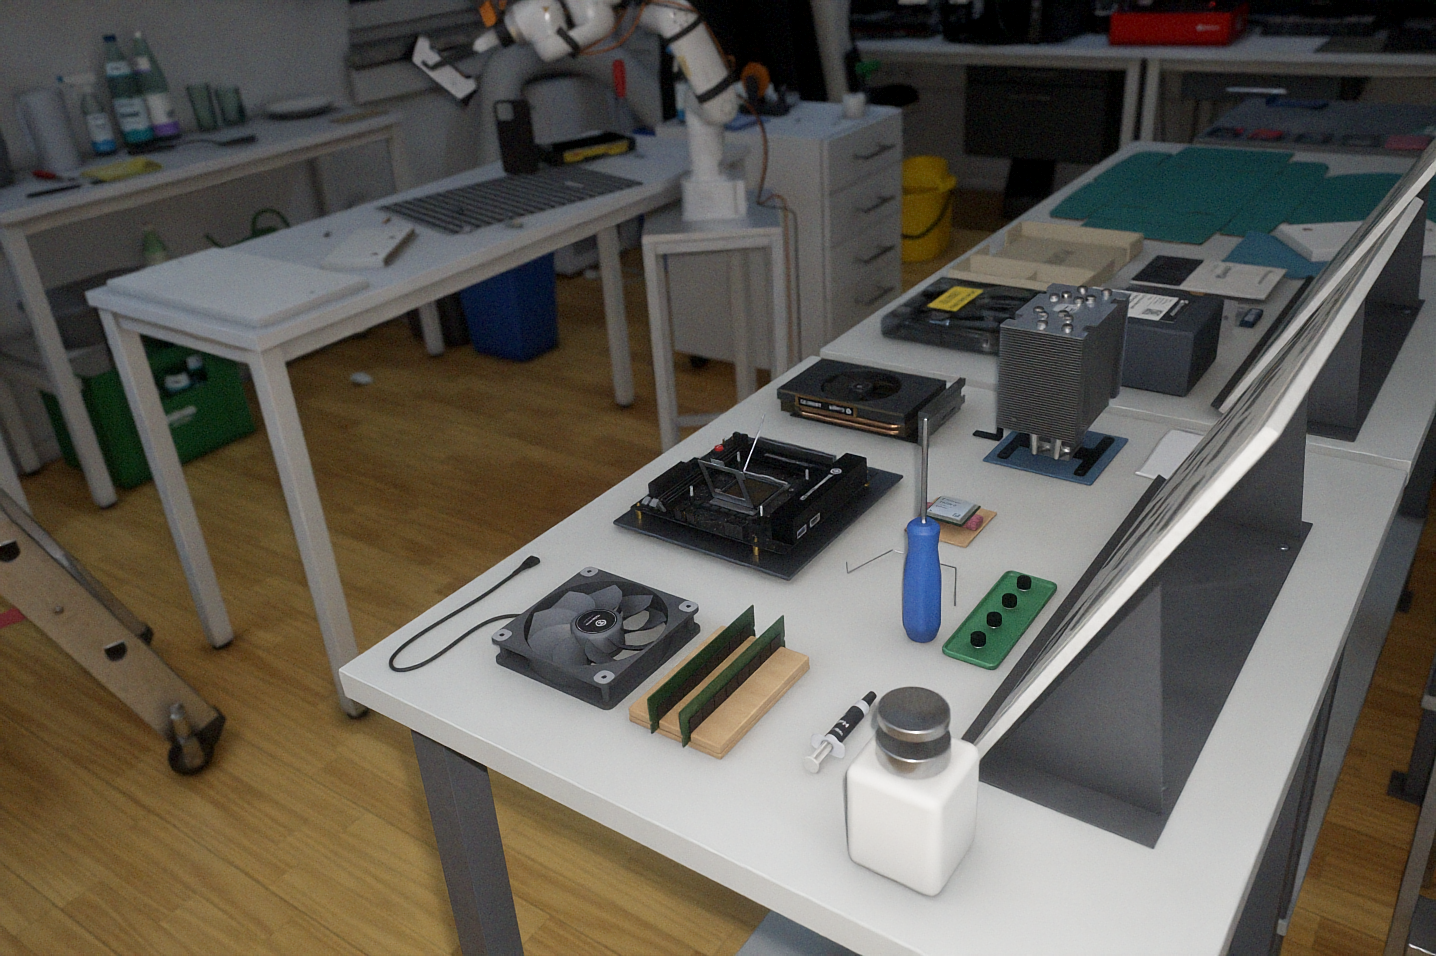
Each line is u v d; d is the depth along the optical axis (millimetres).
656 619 949
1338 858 1785
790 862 729
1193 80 3828
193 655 2450
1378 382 1274
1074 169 4966
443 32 4213
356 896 1841
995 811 756
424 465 3166
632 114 4708
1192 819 740
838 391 1278
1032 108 4283
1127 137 4007
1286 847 1277
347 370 3818
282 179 3751
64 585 1908
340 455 3256
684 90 3257
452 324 3892
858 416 1248
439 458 3198
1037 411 1110
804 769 801
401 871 1881
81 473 3261
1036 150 4338
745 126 3202
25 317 3211
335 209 3874
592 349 3843
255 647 2461
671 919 1759
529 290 3693
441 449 3247
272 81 3651
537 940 1742
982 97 4374
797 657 891
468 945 1069
